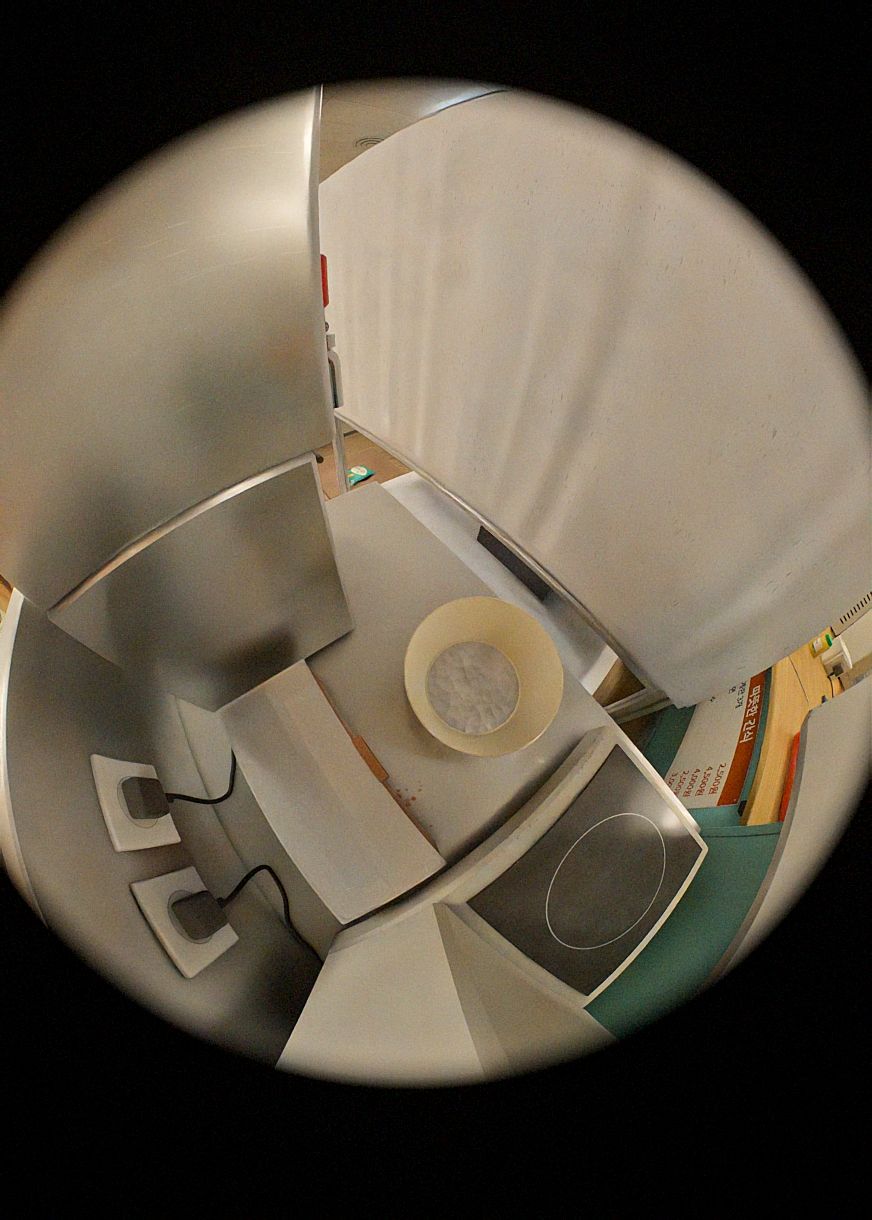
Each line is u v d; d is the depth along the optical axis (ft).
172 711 0.922
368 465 6.795
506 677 1.171
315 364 0.422
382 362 2.024
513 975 0.258
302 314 0.333
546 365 1.063
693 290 0.327
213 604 0.648
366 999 0.165
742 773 1.029
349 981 0.232
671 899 0.352
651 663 1.325
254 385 0.382
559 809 0.700
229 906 0.407
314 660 1.198
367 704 1.102
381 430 2.629
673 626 1.109
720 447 0.597
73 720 0.360
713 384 0.500
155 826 0.411
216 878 0.472
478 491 2.000
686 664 1.077
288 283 0.275
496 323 1.104
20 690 0.211
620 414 0.911
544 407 1.220
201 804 0.708
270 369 0.378
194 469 0.411
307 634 1.037
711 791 1.240
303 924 0.529
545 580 1.910
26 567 0.211
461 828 0.820
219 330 0.272
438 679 1.163
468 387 1.528
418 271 1.182
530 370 1.146
